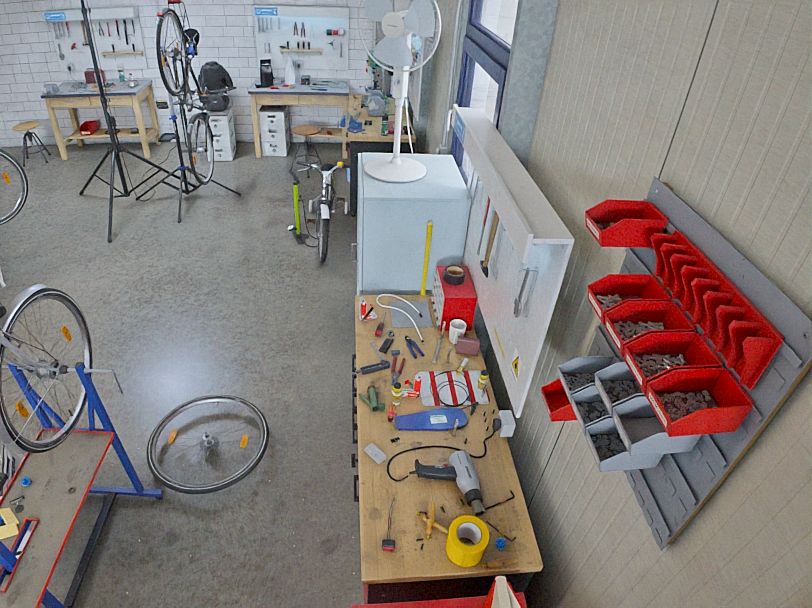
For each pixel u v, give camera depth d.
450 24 3.788
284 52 6.065
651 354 1.055
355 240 4.829
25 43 5.613
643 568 1.278
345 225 5.050
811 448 0.781
